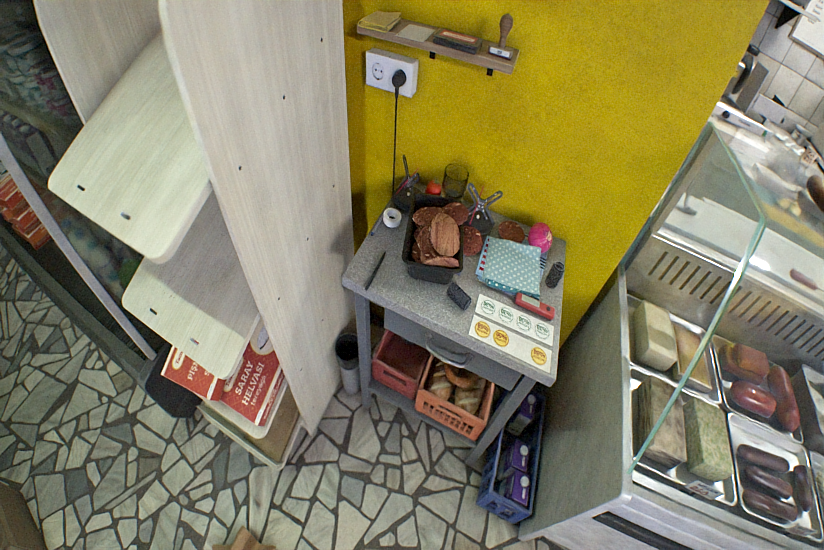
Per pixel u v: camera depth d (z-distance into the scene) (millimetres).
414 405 1282
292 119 669
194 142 566
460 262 812
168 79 642
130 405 1357
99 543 1038
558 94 774
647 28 614
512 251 925
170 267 849
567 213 949
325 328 1175
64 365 1418
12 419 1224
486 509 1245
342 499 1242
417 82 915
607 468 768
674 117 682
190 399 1307
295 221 795
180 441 1299
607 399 881
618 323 952
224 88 487
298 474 1279
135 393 1391
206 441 1313
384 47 893
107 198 543
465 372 1294
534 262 905
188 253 859
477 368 884
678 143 708
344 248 1133
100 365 1445
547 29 703
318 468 1299
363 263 883
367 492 1263
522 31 728
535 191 954
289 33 582
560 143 841
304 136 727
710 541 671
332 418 1424
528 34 726
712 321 568
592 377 1022
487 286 869
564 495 948
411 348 1413
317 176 831
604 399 898
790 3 1293
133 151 577
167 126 590
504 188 994
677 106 667
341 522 1194
